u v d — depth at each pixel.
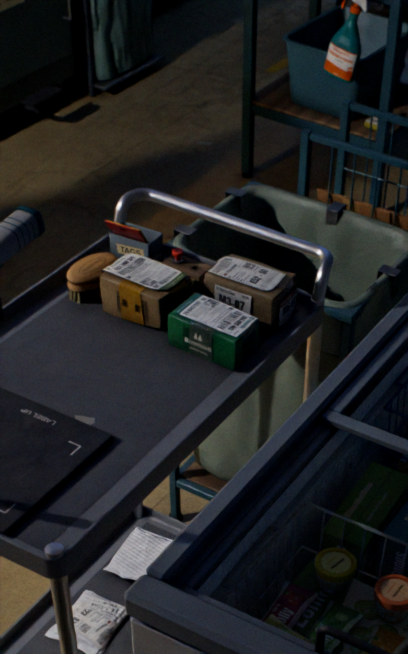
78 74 4.460
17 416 1.652
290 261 2.480
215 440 2.534
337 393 1.757
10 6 3.843
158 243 1.955
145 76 4.612
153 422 1.679
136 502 1.564
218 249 2.361
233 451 2.527
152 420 1.682
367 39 3.948
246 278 1.832
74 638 1.562
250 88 3.801
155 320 1.833
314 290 1.886
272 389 2.346
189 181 3.997
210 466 2.603
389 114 2.680
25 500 1.526
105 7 4.224
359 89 3.690
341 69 3.485
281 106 3.822
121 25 4.336
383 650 1.342
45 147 4.106
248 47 3.706
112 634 2.280
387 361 1.838
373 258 2.371
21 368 1.751
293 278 1.854
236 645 1.373
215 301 1.814
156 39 4.896
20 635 2.269
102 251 2.012
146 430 1.665
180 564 1.469
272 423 2.404
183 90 4.540
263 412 2.405
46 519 1.516
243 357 1.786
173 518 2.511
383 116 2.686
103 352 1.796
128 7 4.353
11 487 1.543
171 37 4.924
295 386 2.303
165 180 3.990
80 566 2.409
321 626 1.369
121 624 2.307
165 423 1.680
